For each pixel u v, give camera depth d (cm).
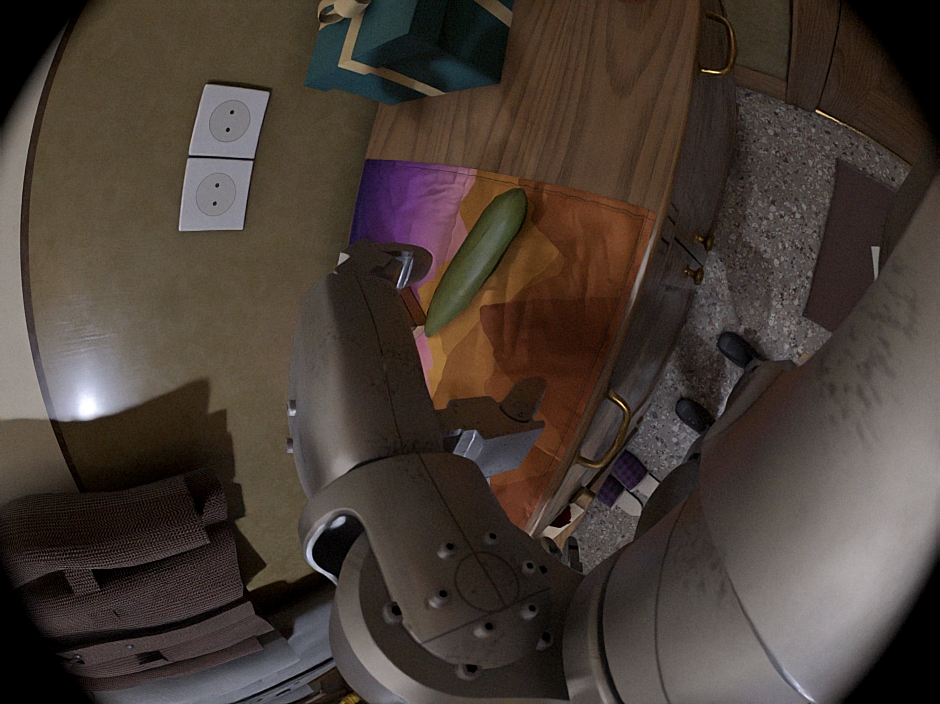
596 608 5.4
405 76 29.3
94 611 17.2
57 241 18.4
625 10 19.7
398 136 38.9
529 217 30.0
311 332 11.3
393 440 9.5
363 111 41.5
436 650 5.1
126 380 31.1
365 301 12.1
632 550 6.0
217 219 33.5
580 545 126.8
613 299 26.5
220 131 28.7
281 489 58.5
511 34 27.2
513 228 27.9
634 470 105.5
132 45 14.7
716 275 87.0
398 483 8.0
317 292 12.3
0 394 14.1
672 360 99.3
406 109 37.5
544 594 6.8
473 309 35.3
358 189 44.9
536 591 6.6
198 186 29.9
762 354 80.6
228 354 42.4
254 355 45.7
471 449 13.7
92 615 16.7
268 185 37.3
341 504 7.6
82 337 24.6
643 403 85.9
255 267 40.9
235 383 44.7
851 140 46.5
